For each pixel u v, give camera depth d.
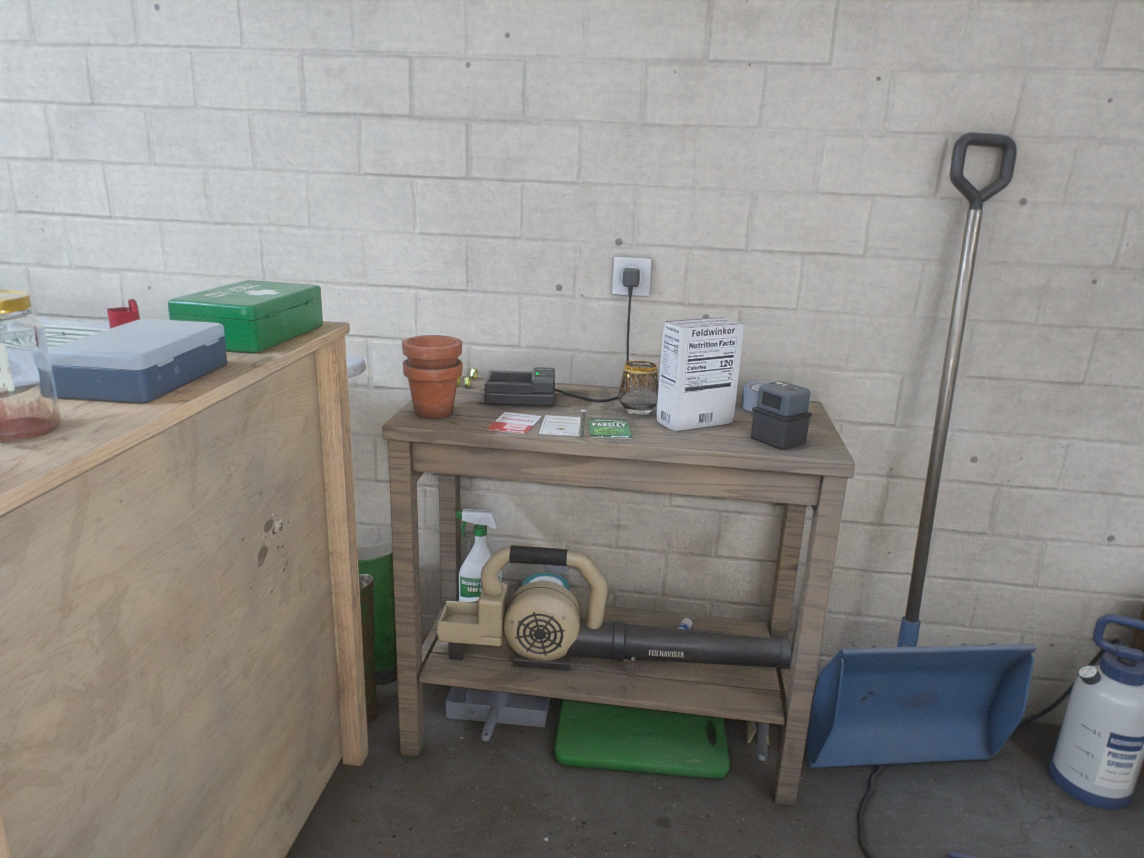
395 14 1.698
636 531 2.008
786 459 1.481
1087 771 1.761
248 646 1.334
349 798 1.711
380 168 1.804
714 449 1.508
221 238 1.906
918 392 1.805
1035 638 1.957
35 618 0.867
